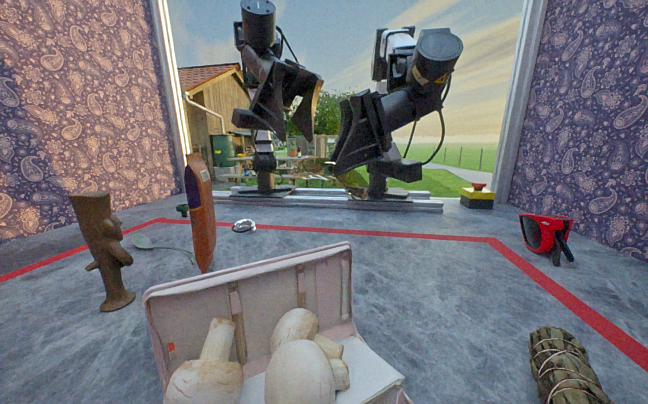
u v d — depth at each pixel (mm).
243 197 783
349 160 350
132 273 374
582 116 504
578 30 520
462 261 396
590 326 255
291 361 138
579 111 511
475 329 253
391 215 648
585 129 496
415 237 497
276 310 207
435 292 316
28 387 199
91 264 272
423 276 354
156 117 856
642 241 390
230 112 6988
